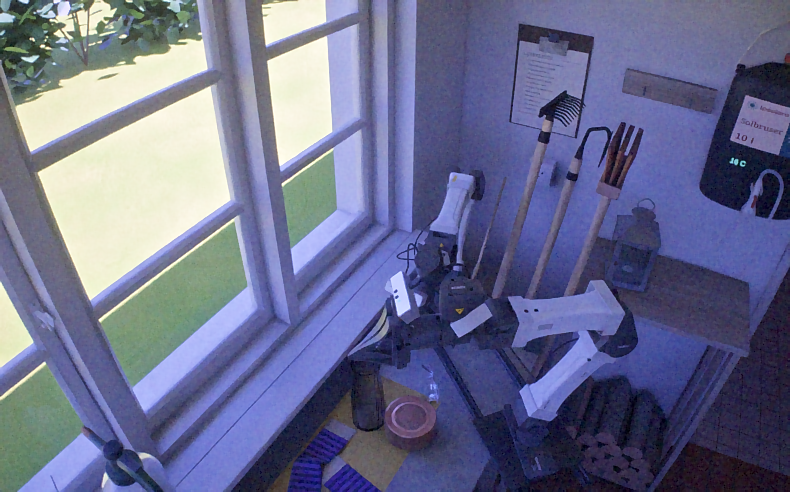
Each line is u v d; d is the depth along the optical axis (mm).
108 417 895
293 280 1276
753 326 1589
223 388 1154
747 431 2068
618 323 895
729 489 1852
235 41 928
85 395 859
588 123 1570
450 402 1283
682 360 1817
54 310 719
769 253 1459
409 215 1656
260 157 1055
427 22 1363
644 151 1522
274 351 1284
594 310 899
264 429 1099
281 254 1201
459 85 1688
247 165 1088
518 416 1072
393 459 1153
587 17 1407
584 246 1398
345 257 1543
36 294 734
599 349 949
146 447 960
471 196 1414
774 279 1476
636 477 1794
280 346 1298
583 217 1744
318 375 1225
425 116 1526
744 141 1259
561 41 1475
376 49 1361
